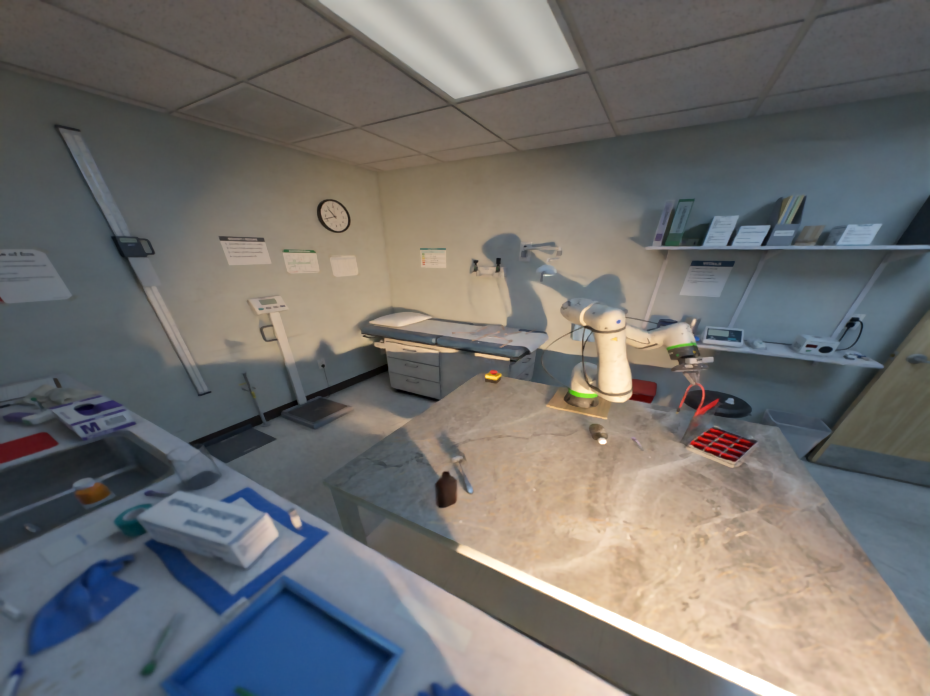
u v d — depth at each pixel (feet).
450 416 4.574
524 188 7.484
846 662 1.841
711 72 3.999
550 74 4.068
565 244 7.617
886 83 4.245
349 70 3.975
